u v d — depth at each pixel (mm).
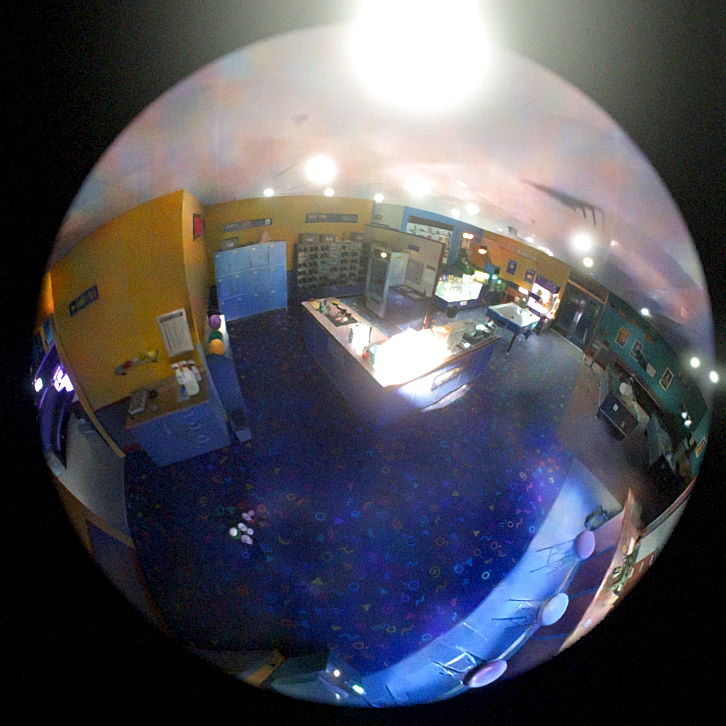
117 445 1465
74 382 715
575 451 2789
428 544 1818
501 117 253
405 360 2793
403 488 2374
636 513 673
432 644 765
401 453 2769
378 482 2412
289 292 5722
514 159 514
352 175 1770
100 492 842
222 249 3707
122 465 1457
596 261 1744
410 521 2043
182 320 1717
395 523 2016
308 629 881
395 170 1366
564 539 1541
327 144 790
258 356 3934
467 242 8461
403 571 1561
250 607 918
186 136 251
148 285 1276
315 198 4546
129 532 805
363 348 2890
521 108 163
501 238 8167
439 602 1231
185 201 1185
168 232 1165
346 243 5729
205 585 910
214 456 2238
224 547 1394
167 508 1430
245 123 360
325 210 4900
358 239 5633
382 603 1247
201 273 2754
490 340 3579
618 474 2143
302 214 4643
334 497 2193
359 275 6350
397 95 282
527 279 7871
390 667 510
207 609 650
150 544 908
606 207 376
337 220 5242
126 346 1323
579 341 6615
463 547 1764
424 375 2795
